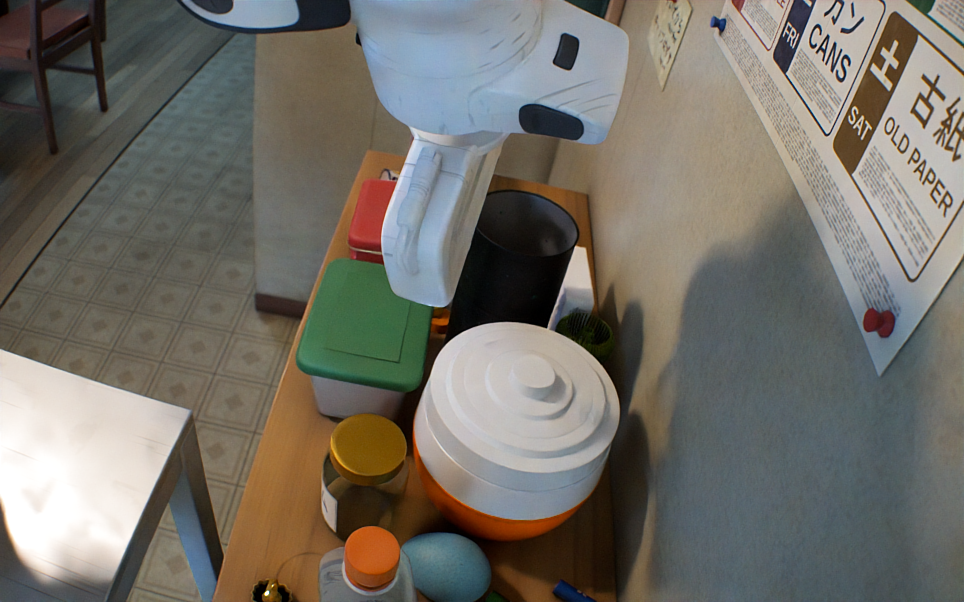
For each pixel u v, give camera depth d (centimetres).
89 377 158.9
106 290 181.2
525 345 60.6
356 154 155.5
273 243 173.5
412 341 65.3
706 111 60.3
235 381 169.5
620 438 69.6
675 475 53.3
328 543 58.1
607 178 96.9
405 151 154.6
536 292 63.2
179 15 330.0
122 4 333.8
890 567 25.6
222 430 158.1
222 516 142.1
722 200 53.7
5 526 48.1
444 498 56.9
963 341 24.0
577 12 32.8
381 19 27.3
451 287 40.0
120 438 57.7
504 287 62.6
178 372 167.2
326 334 63.7
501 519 55.4
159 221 207.1
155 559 130.4
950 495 22.9
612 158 95.8
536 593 58.6
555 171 148.2
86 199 207.6
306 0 25.2
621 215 85.6
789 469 36.5
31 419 56.3
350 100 146.5
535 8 29.7
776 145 44.7
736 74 53.5
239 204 221.1
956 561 21.5
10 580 45.0
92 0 215.2
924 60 28.0
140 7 332.9
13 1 322.5
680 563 48.4
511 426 53.8
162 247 198.8
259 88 144.7
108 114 247.4
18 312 167.3
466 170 36.7
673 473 53.8
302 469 62.9
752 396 43.0
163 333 175.1
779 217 43.3
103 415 58.9
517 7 28.2
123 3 335.1
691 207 60.8
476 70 29.5
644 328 68.6
